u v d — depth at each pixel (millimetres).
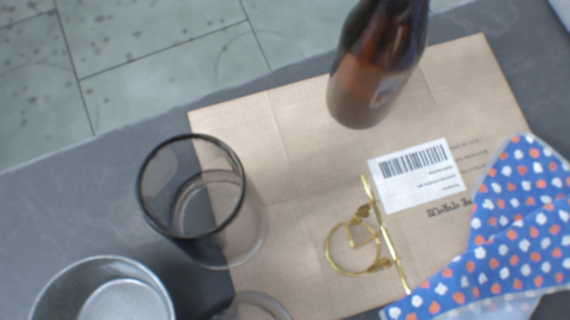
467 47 413
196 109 397
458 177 378
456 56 411
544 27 426
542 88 408
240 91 402
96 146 386
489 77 405
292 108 394
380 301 349
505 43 420
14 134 1253
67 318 333
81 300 344
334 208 369
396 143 386
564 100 405
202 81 1305
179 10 1372
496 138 388
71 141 1249
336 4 1385
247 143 384
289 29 1358
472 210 370
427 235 364
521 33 424
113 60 1322
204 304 351
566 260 356
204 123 389
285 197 371
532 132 395
